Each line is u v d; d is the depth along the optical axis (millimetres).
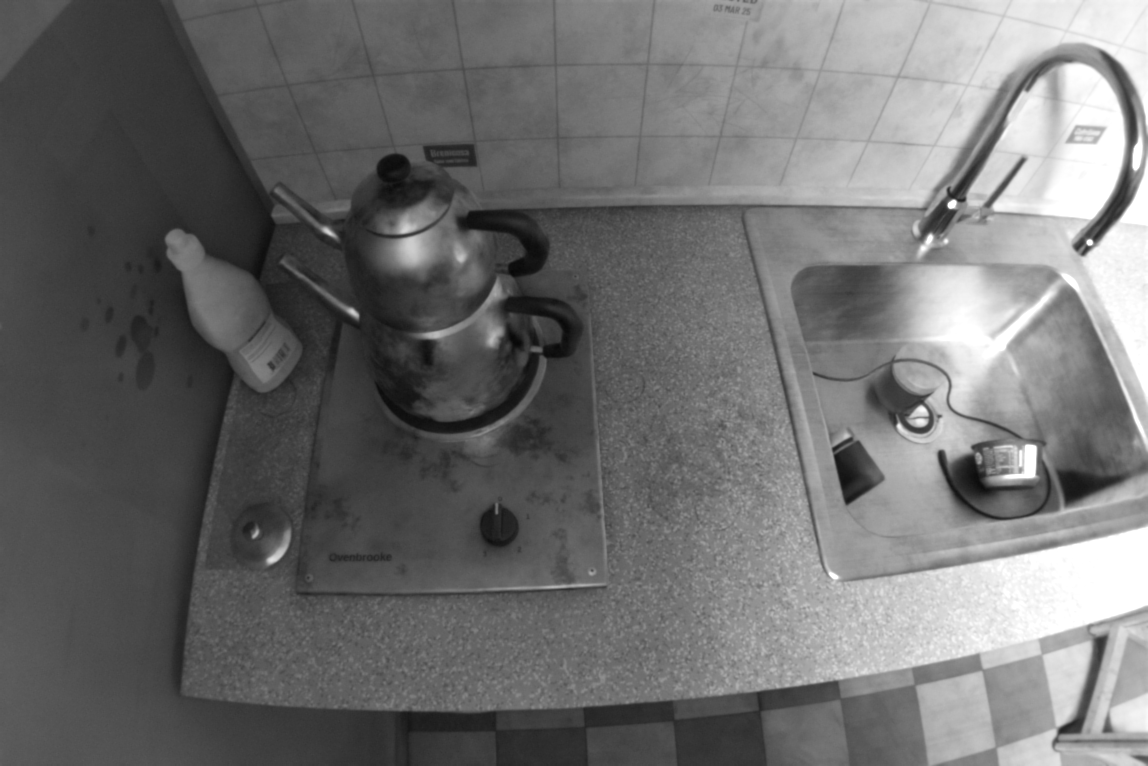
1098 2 510
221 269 500
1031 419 829
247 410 620
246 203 705
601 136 697
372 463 583
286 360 624
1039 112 662
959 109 666
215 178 628
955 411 820
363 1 521
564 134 691
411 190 420
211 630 505
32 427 354
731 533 571
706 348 674
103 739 372
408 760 1193
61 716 332
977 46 584
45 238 368
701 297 708
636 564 555
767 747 1224
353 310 583
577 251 738
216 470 584
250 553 536
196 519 574
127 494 465
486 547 547
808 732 1239
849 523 575
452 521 558
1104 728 1194
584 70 615
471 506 566
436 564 538
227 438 603
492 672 504
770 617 532
